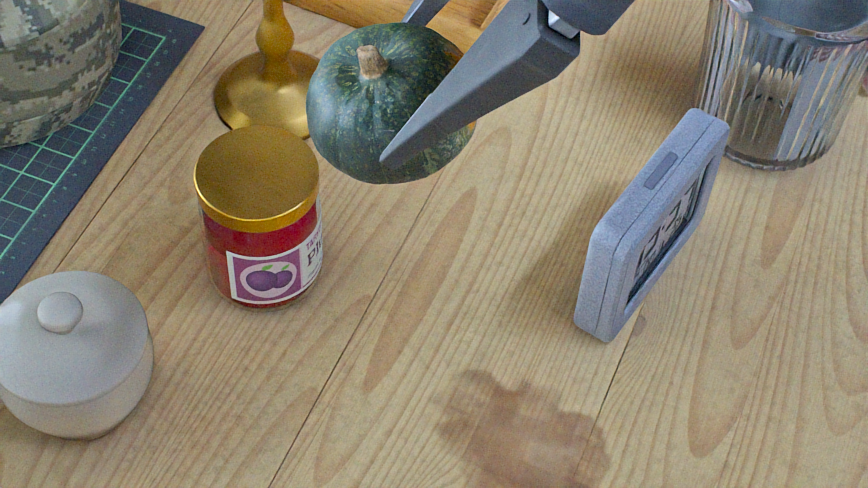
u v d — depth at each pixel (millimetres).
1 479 818
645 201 831
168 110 997
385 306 902
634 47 1053
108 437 837
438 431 848
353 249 928
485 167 976
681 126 869
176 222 936
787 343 896
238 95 988
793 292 921
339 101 570
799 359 889
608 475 834
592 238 822
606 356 885
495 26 502
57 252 918
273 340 883
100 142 973
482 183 967
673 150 856
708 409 864
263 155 846
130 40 1034
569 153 987
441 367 876
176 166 966
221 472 826
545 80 481
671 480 834
